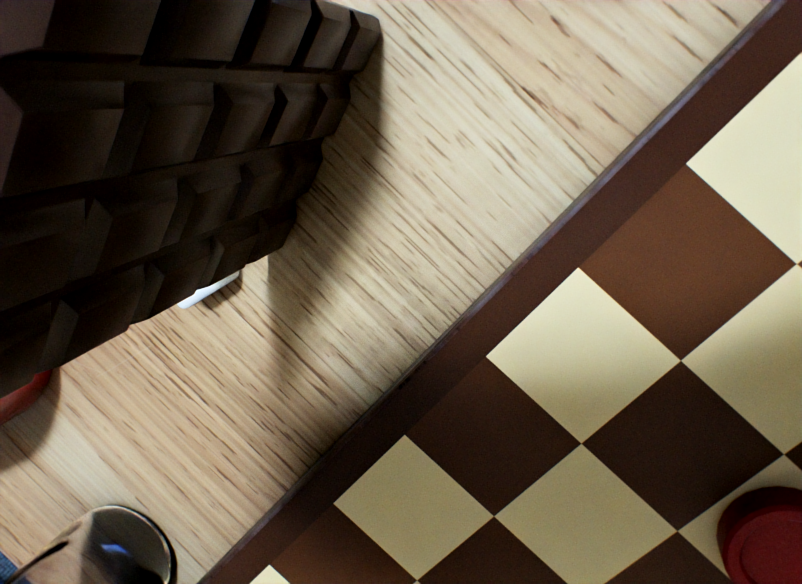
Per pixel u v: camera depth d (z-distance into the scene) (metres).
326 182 0.194
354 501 0.204
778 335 0.162
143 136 0.100
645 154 0.159
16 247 0.087
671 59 0.164
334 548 0.211
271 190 0.164
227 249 0.158
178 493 0.236
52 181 0.086
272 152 0.159
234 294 0.210
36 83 0.078
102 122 0.089
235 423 0.223
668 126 0.156
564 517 0.188
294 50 0.133
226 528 0.235
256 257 0.182
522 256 0.176
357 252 0.197
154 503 0.240
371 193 0.191
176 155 0.112
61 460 0.246
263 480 0.226
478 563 0.199
